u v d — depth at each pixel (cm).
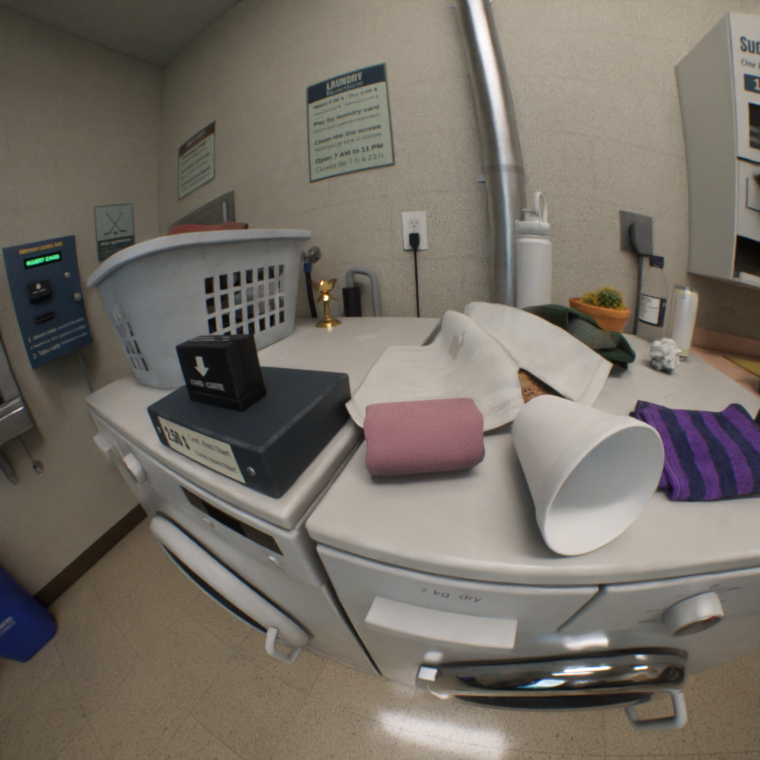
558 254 63.6
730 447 12.1
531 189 58.8
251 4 43.5
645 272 54.1
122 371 104.0
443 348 44.7
